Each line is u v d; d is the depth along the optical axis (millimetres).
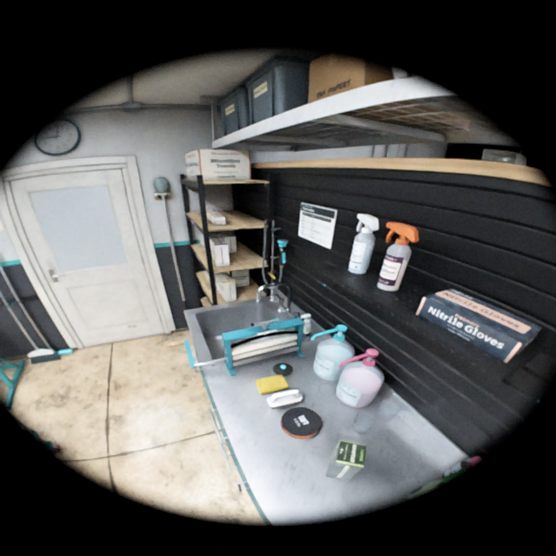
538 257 478
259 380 1104
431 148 2659
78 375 2105
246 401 1034
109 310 2363
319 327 1397
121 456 1450
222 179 1595
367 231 802
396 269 711
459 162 567
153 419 1749
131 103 1428
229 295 1868
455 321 542
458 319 535
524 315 529
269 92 888
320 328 1389
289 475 745
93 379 2076
